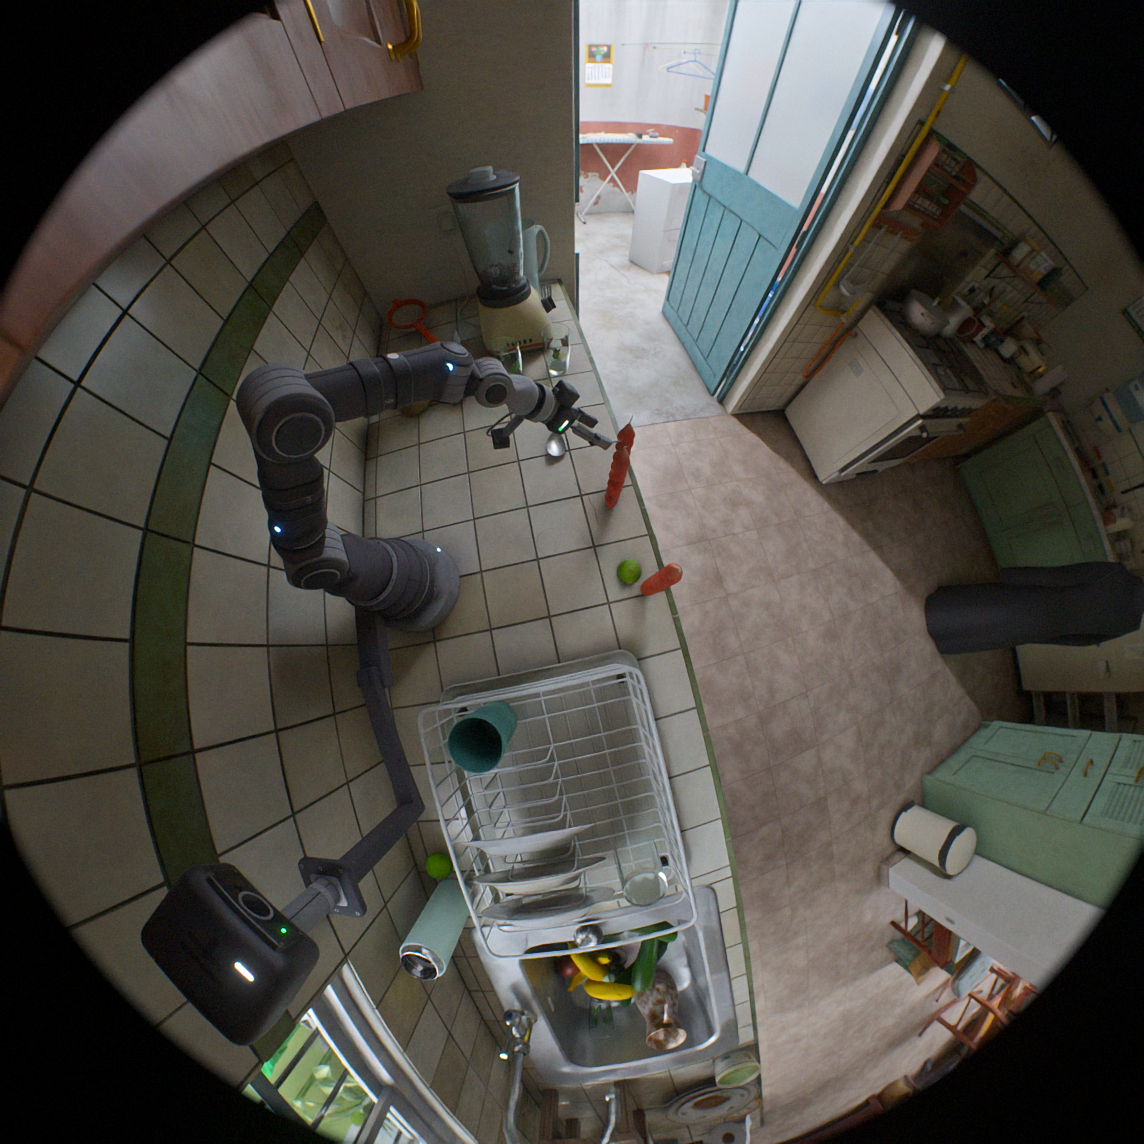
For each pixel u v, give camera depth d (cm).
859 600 140.4
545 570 54.3
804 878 101.6
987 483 141.4
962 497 159.3
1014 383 80.1
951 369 80.8
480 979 32.6
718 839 41.4
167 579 17.9
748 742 123.7
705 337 160.1
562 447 60.5
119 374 11.9
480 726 44.3
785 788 116.7
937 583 141.9
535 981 34.3
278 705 28.2
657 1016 31.3
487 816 42.7
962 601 112.4
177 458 19.7
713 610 140.4
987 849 59.8
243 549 28.3
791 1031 64.1
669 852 38.9
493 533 56.1
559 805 43.4
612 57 100.9
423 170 41.1
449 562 51.4
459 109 30.6
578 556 54.9
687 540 149.6
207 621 21.8
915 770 112.8
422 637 51.1
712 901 37.5
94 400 10.0
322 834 26.4
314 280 42.2
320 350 46.1
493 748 40.3
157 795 11.1
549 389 32.5
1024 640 80.4
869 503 156.1
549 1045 26.5
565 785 44.3
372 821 35.6
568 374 66.5
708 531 150.9
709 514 153.3
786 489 157.6
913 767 113.4
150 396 15.8
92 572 10.6
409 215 50.1
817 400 139.9
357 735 40.3
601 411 63.4
